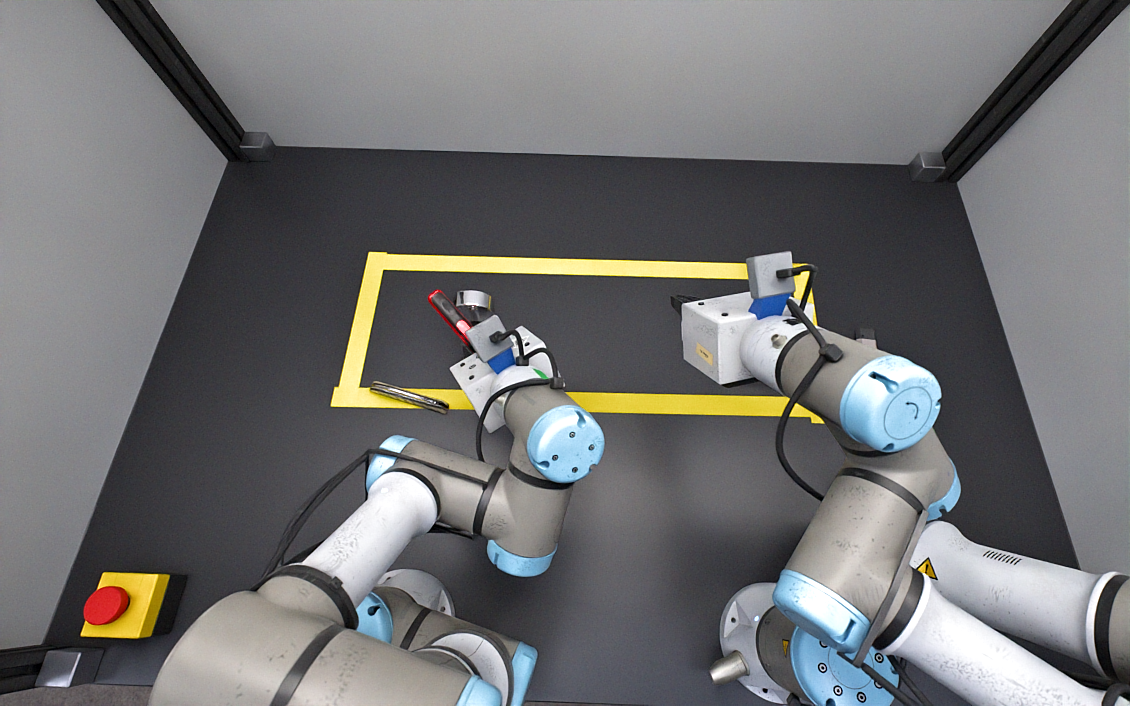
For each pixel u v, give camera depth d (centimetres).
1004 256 83.1
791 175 95.0
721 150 94.4
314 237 89.1
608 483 73.1
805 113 86.4
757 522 71.1
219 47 79.1
